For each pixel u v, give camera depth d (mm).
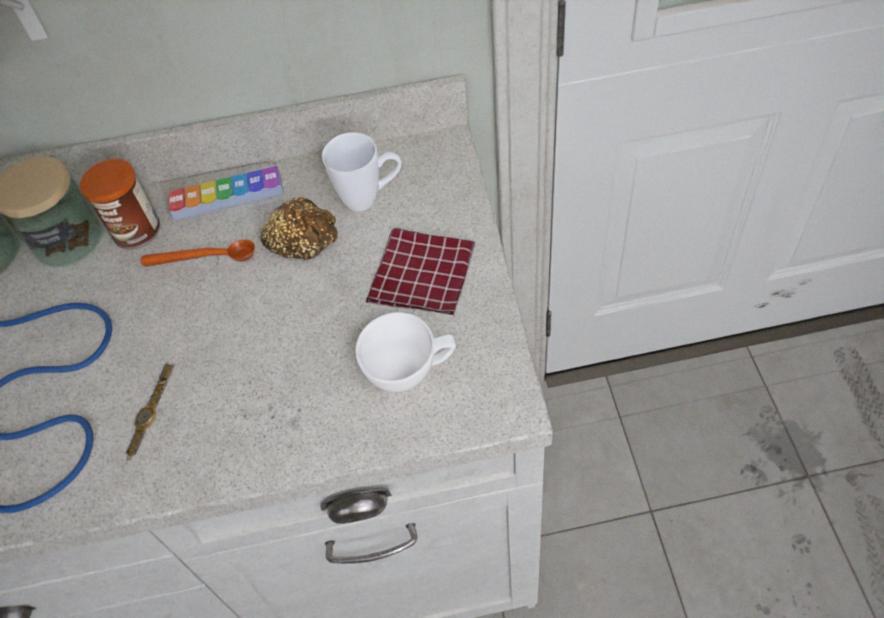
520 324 1067
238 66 1168
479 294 1102
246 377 1047
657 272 1789
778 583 1709
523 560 1393
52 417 1030
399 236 1171
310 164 1284
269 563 1199
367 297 1111
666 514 1818
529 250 1612
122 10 1067
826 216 1749
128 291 1150
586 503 1846
